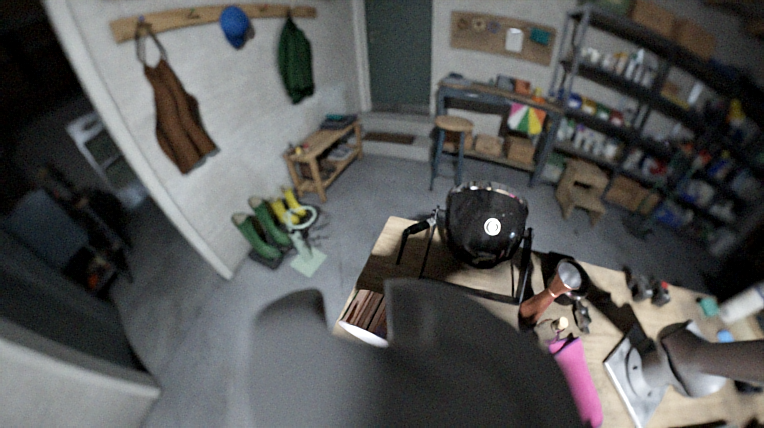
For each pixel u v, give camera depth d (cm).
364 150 232.7
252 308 112.7
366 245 146.2
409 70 199.8
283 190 158.0
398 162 220.6
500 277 36.8
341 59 179.9
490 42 143.9
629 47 80.2
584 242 136.7
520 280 32.4
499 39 138.1
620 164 130.7
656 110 98.4
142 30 30.4
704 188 84.9
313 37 132.5
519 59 145.5
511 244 29.6
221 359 87.3
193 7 44.0
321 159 181.1
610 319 26.7
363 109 250.4
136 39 29.6
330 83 180.0
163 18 35.3
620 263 117.3
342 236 152.5
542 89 145.7
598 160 142.1
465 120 146.5
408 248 42.6
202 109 78.4
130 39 28.3
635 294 28.6
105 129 144.1
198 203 93.9
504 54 147.2
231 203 118.9
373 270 39.4
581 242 137.0
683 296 23.8
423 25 156.6
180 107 62.4
